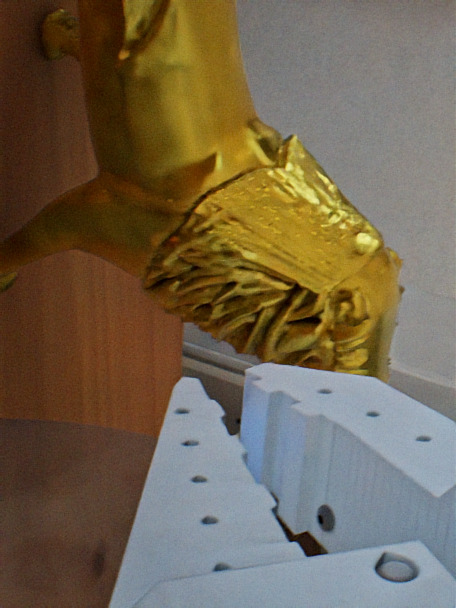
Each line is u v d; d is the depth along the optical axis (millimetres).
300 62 1501
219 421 155
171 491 135
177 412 158
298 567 111
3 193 293
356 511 155
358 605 107
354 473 155
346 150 1506
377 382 172
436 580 112
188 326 1402
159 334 372
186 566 120
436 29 1409
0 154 289
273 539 127
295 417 161
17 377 314
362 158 1500
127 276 349
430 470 145
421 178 1472
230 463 144
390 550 116
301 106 1517
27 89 293
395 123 1466
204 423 154
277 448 169
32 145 299
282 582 109
